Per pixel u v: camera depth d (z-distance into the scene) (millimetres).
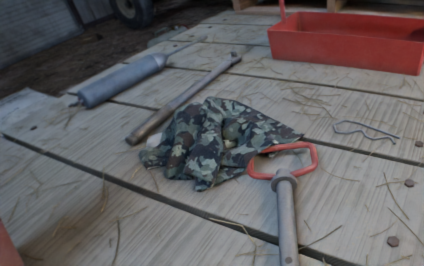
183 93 704
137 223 440
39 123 716
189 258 389
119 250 404
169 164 504
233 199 464
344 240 396
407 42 687
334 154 528
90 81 894
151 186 499
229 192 476
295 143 508
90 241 419
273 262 378
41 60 3891
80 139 635
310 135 576
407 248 380
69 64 3562
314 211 436
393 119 599
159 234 422
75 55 3836
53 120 719
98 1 5115
